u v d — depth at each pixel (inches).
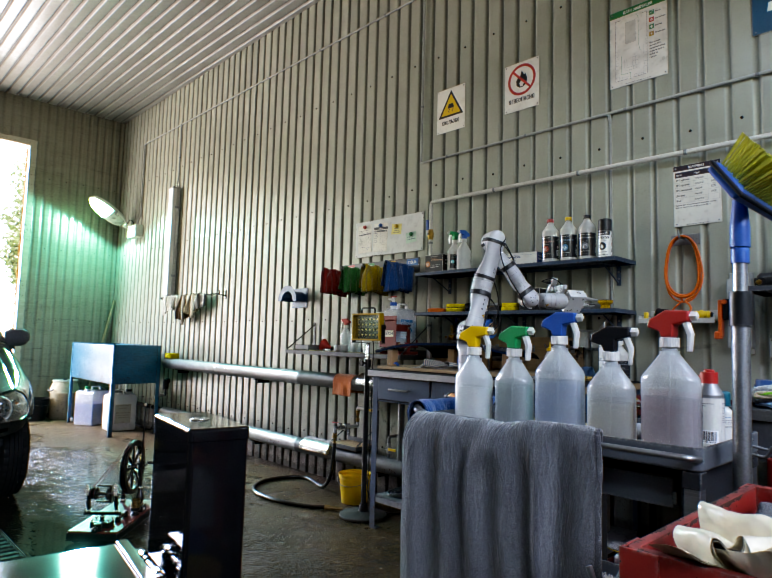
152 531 70.04
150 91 283.95
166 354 254.78
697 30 113.57
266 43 227.33
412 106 167.43
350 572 108.05
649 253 116.57
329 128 194.43
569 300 107.96
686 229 111.96
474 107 151.26
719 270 107.32
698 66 112.94
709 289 108.45
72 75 268.59
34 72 266.53
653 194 117.35
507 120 143.57
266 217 217.40
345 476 151.81
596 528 42.42
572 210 129.29
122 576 60.24
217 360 234.67
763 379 93.70
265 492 162.22
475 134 150.32
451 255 142.56
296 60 211.56
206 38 231.99
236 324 226.49
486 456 48.50
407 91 169.68
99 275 315.73
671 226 113.98
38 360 294.14
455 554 50.46
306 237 198.85
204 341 244.36
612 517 118.07
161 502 67.87
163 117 292.94
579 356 124.54
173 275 266.29
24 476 147.87
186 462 61.53
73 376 278.55
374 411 136.27
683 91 114.40
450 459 51.33
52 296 299.84
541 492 44.73
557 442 44.89
